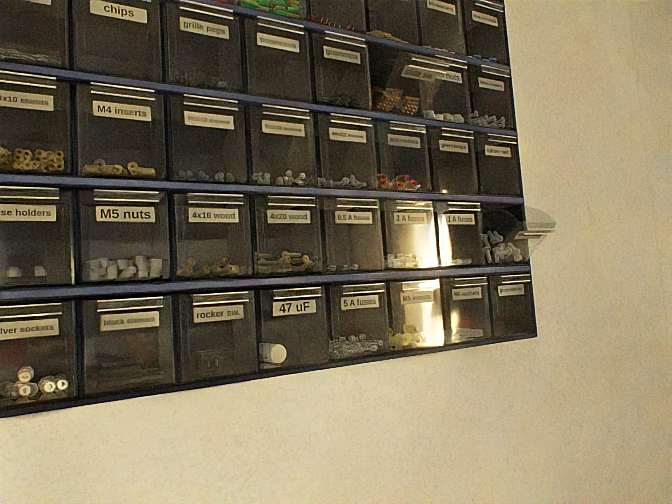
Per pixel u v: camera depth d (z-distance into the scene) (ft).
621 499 2.405
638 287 2.651
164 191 1.317
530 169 2.338
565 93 2.524
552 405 2.244
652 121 2.886
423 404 1.906
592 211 2.530
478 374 2.054
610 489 2.374
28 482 1.287
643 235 2.723
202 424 1.509
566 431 2.270
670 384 2.699
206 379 1.333
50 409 1.139
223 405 1.545
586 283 2.448
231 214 1.389
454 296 1.744
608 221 2.585
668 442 2.635
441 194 1.763
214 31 1.421
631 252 2.654
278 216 1.456
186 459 1.477
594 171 2.572
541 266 2.305
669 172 2.916
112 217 1.241
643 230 2.728
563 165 2.457
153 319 1.262
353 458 1.740
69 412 1.346
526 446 2.141
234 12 1.459
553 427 2.232
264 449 1.592
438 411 1.937
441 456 1.921
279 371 1.411
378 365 1.828
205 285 1.332
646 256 2.716
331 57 1.602
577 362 2.355
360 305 1.558
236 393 1.568
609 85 2.716
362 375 1.792
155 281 1.279
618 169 2.675
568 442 2.269
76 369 1.219
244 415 1.573
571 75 2.563
